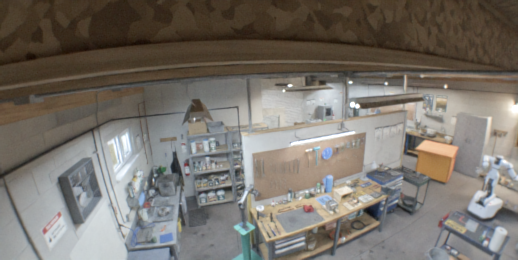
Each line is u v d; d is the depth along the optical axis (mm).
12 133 786
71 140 1342
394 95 1903
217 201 4493
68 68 253
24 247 708
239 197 4645
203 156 4670
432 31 532
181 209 3693
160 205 2969
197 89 4395
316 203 2968
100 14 277
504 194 3054
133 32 300
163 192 3293
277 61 380
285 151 2975
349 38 428
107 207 1848
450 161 3953
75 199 1209
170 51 301
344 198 3001
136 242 2050
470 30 637
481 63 715
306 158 3111
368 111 8681
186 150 4527
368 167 3651
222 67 923
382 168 3389
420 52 521
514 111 3162
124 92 2826
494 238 1426
